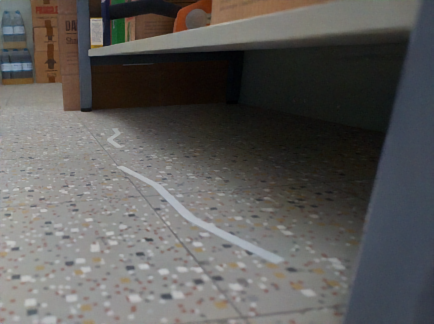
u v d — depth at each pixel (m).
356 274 0.195
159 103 1.376
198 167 0.612
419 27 0.154
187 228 0.399
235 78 1.324
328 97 0.958
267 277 0.307
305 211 0.430
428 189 0.155
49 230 0.406
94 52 1.112
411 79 0.159
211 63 1.354
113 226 0.410
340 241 0.360
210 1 0.643
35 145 0.816
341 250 0.343
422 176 0.157
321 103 0.983
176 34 0.482
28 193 0.522
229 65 1.332
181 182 0.543
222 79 1.375
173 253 0.349
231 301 0.279
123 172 0.601
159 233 0.390
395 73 0.777
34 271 0.328
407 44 0.747
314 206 0.442
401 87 0.163
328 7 0.235
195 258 0.339
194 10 0.646
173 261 0.336
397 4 0.191
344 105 0.911
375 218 0.181
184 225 0.406
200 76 1.362
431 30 0.149
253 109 1.212
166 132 0.901
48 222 0.426
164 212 0.442
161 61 1.280
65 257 0.350
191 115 1.140
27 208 0.469
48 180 0.575
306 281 0.299
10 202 0.491
